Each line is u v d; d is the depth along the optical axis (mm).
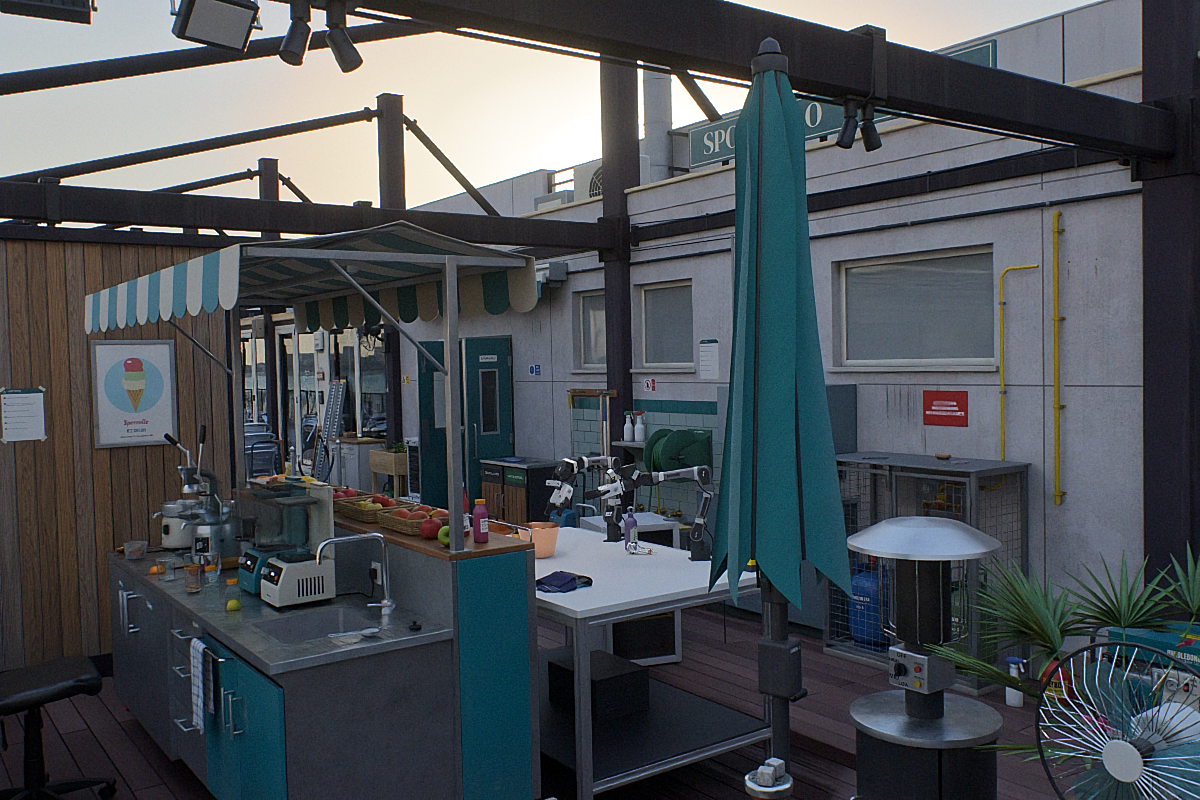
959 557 3054
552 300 9555
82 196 6228
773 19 3343
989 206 5870
